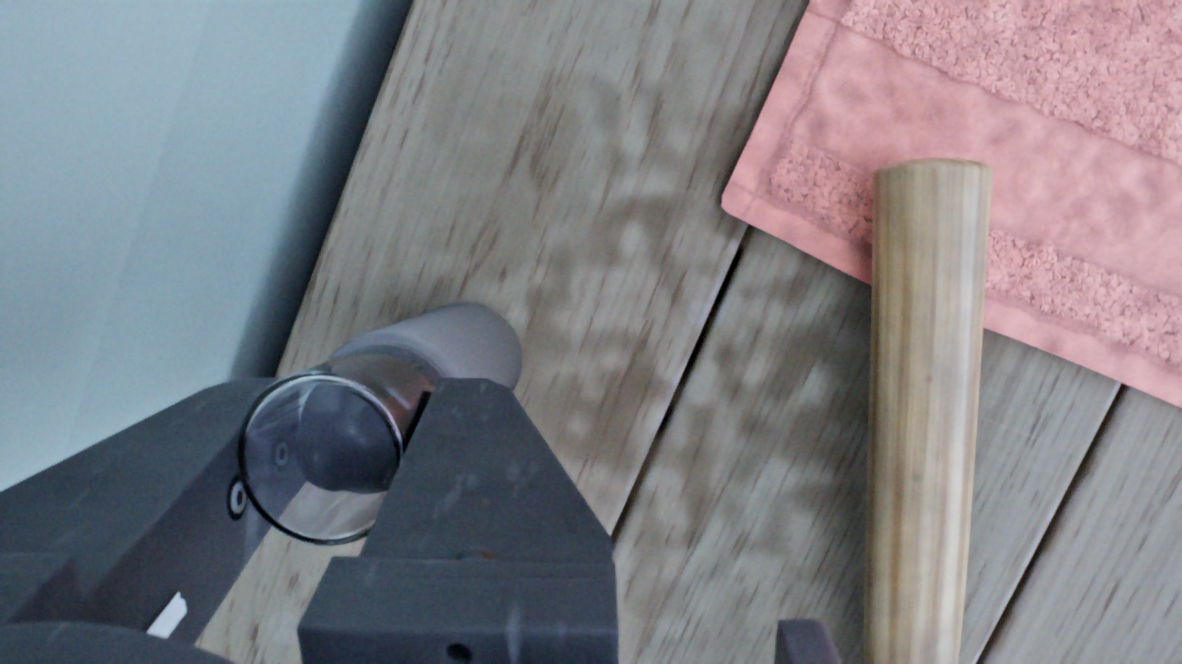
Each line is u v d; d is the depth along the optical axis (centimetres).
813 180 24.1
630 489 26.3
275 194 25.8
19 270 15.9
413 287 26.0
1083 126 23.3
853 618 26.0
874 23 23.5
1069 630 25.5
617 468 26.1
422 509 11.7
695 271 25.2
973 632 25.8
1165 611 25.2
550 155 25.1
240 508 14.2
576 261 25.5
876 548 23.5
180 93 18.2
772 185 24.2
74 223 16.8
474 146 25.3
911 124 23.7
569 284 25.6
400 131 25.4
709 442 25.8
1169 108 23.1
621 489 26.2
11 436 17.6
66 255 17.0
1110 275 23.7
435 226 25.7
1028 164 23.6
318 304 26.3
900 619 23.2
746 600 26.3
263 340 29.1
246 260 25.8
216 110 21.3
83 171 16.5
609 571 9.3
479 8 24.8
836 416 25.3
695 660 26.6
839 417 25.3
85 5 14.8
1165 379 23.9
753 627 26.3
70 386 18.8
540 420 26.1
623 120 24.8
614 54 24.6
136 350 22.2
